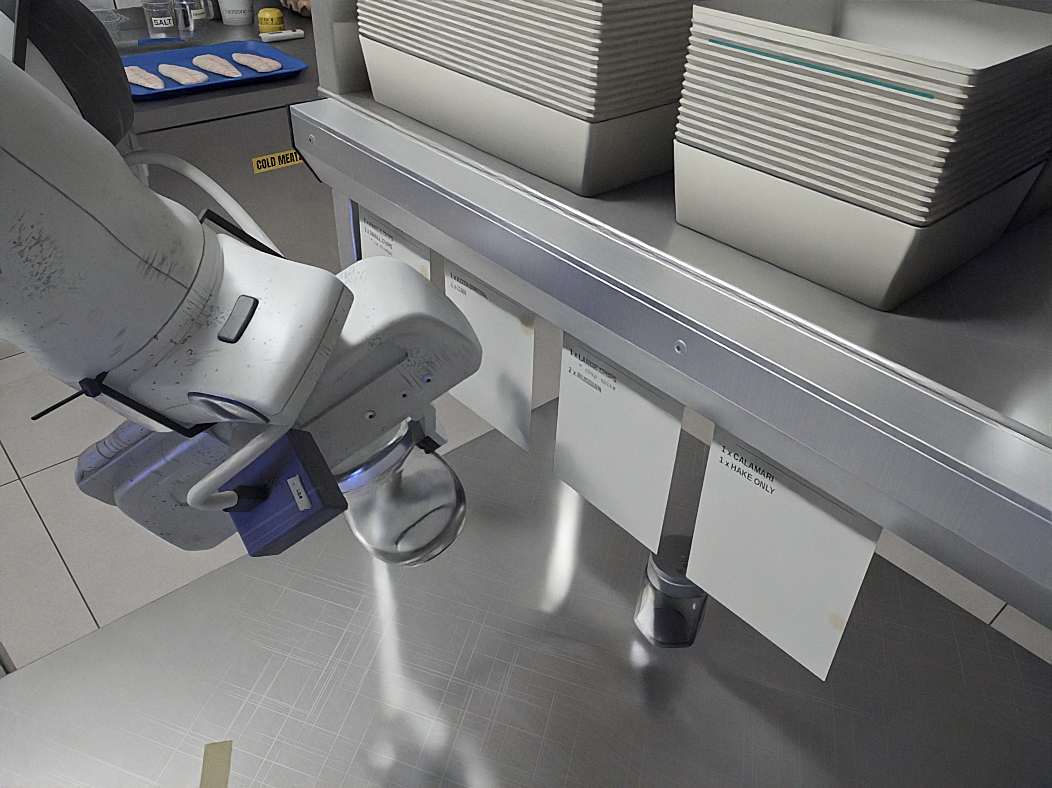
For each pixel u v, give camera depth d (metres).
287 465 0.348
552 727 0.565
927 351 0.288
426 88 0.448
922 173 0.275
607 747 0.554
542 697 0.584
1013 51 0.338
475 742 0.554
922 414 0.261
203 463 0.400
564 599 0.656
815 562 0.336
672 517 0.737
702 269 0.333
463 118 0.434
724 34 0.310
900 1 0.364
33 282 0.276
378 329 0.371
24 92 0.268
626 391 0.389
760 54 0.302
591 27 0.341
